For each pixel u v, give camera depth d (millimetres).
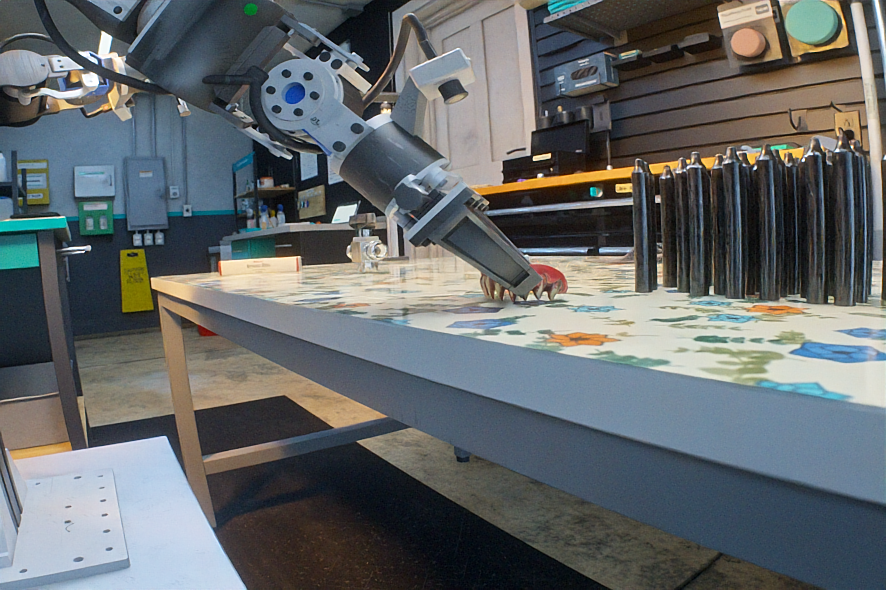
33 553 356
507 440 225
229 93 316
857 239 243
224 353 3534
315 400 2355
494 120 2537
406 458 1659
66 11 2584
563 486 200
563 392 182
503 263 315
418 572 1018
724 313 250
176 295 829
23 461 570
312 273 880
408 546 1124
